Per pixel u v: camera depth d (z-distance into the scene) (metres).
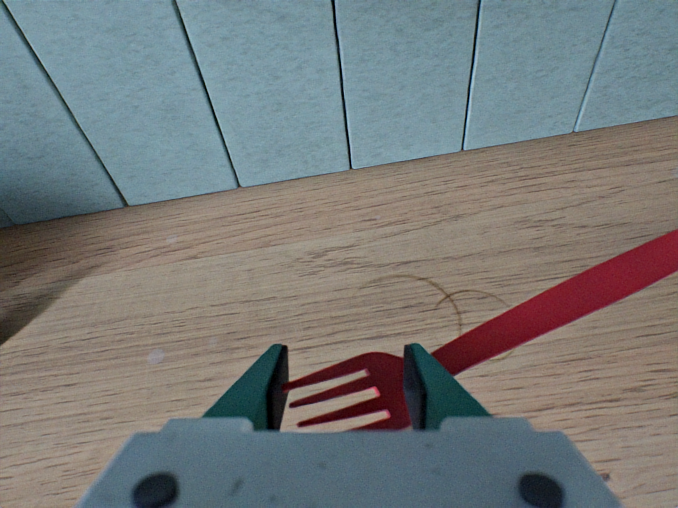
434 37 0.298
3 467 0.233
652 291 0.263
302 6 0.274
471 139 0.362
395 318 0.268
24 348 0.283
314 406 0.238
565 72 0.329
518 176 0.343
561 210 0.314
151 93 0.301
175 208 0.361
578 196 0.321
